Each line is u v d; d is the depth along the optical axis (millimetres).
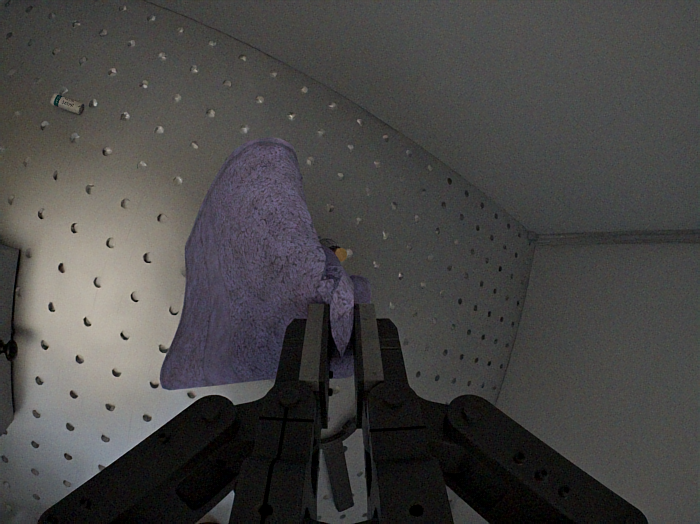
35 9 240
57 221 301
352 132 495
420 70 377
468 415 67
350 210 495
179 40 361
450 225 597
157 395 362
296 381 86
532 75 310
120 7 312
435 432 71
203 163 391
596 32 212
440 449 69
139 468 53
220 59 392
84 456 303
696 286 383
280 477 52
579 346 570
